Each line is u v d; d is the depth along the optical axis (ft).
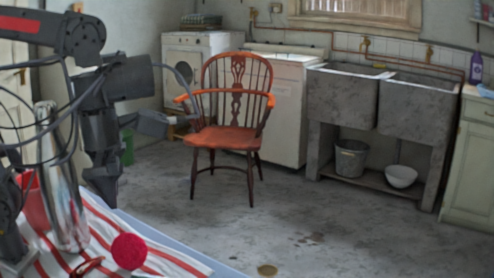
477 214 6.429
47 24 1.331
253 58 8.392
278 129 9.291
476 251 5.952
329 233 6.991
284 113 9.052
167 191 8.569
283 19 10.035
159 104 11.454
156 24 10.568
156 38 10.712
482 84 6.720
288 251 6.466
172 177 9.286
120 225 2.150
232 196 8.410
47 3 7.406
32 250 1.728
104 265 1.776
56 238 1.762
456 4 7.092
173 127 11.624
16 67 1.293
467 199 6.523
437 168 7.179
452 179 6.645
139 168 9.756
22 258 1.640
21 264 1.588
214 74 10.093
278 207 7.960
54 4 7.592
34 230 1.998
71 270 1.698
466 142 6.294
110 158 1.583
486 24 6.261
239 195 8.460
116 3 9.182
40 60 1.328
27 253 1.693
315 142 8.828
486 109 5.887
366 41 8.580
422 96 6.724
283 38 10.199
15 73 5.518
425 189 7.469
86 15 1.380
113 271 1.738
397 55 8.446
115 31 9.425
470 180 6.399
